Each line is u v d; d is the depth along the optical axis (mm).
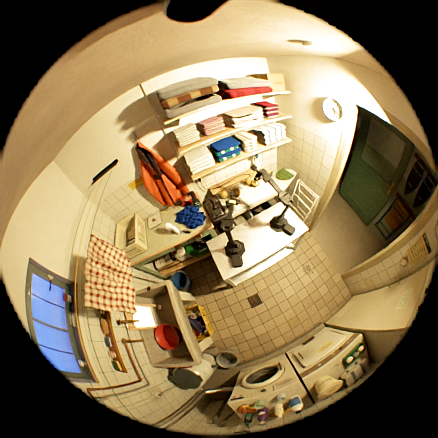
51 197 620
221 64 761
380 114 233
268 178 1103
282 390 292
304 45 173
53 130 232
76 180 977
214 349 1223
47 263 415
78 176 966
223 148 1213
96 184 1154
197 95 690
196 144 1049
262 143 1361
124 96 706
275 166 2034
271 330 1304
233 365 963
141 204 1626
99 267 538
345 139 699
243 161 1758
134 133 1012
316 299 1348
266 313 1473
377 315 318
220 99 762
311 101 772
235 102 1132
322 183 1268
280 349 1024
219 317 1594
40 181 472
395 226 859
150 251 1466
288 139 1340
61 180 782
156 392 358
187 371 696
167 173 1353
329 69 341
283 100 1069
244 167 1839
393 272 429
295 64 559
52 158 564
